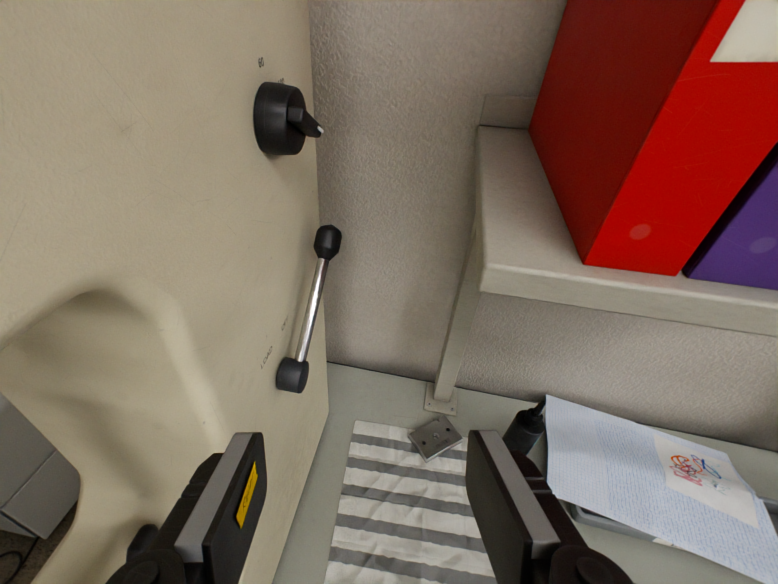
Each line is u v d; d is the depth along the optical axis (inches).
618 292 8.51
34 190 4.68
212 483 3.35
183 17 6.66
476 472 3.93
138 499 14.88
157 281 7.02
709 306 8.27
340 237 14.69
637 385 26.56
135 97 5.91
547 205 11.19
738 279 8.34
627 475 22.84
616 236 8.29
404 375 31.38
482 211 10.88
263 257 11.38
